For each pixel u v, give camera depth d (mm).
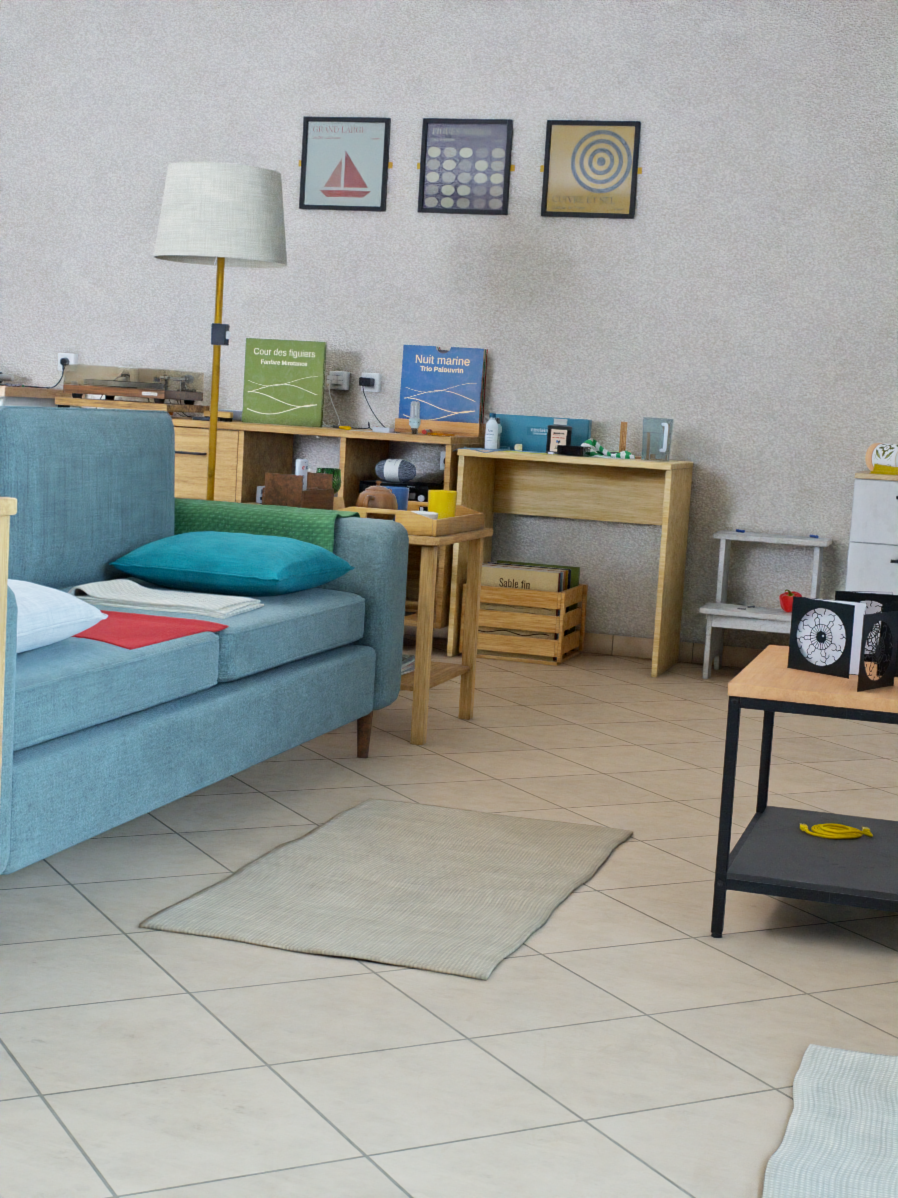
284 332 6963
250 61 6906
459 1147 2175
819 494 6430
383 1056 2462
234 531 4422
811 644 3265
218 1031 2519
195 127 6994
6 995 2613
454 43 6670
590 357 6626
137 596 3758
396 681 4457
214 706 3450
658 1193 2081
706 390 6514
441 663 5136
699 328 6501
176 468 6596
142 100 7049
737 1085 2434
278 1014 2603
